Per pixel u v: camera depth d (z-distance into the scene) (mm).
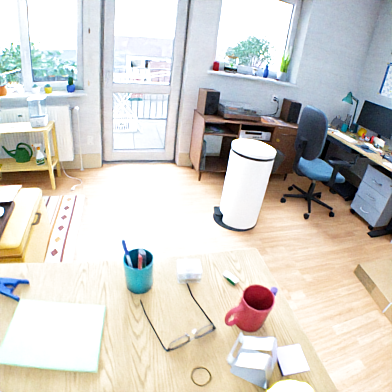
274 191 2823
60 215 2024
